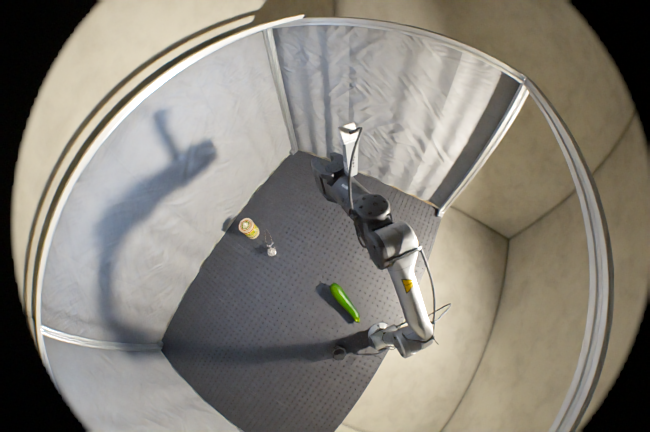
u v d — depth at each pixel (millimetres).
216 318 773
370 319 771
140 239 509
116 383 220
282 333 752
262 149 982
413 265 296
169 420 287
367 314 781
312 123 974
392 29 381
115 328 401
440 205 977
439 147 711
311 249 923
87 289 273
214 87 537
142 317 566
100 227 326
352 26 446
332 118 875
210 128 631
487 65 337
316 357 703
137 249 501
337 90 725
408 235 288
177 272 739
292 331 756
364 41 483
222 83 554
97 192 291
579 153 111
